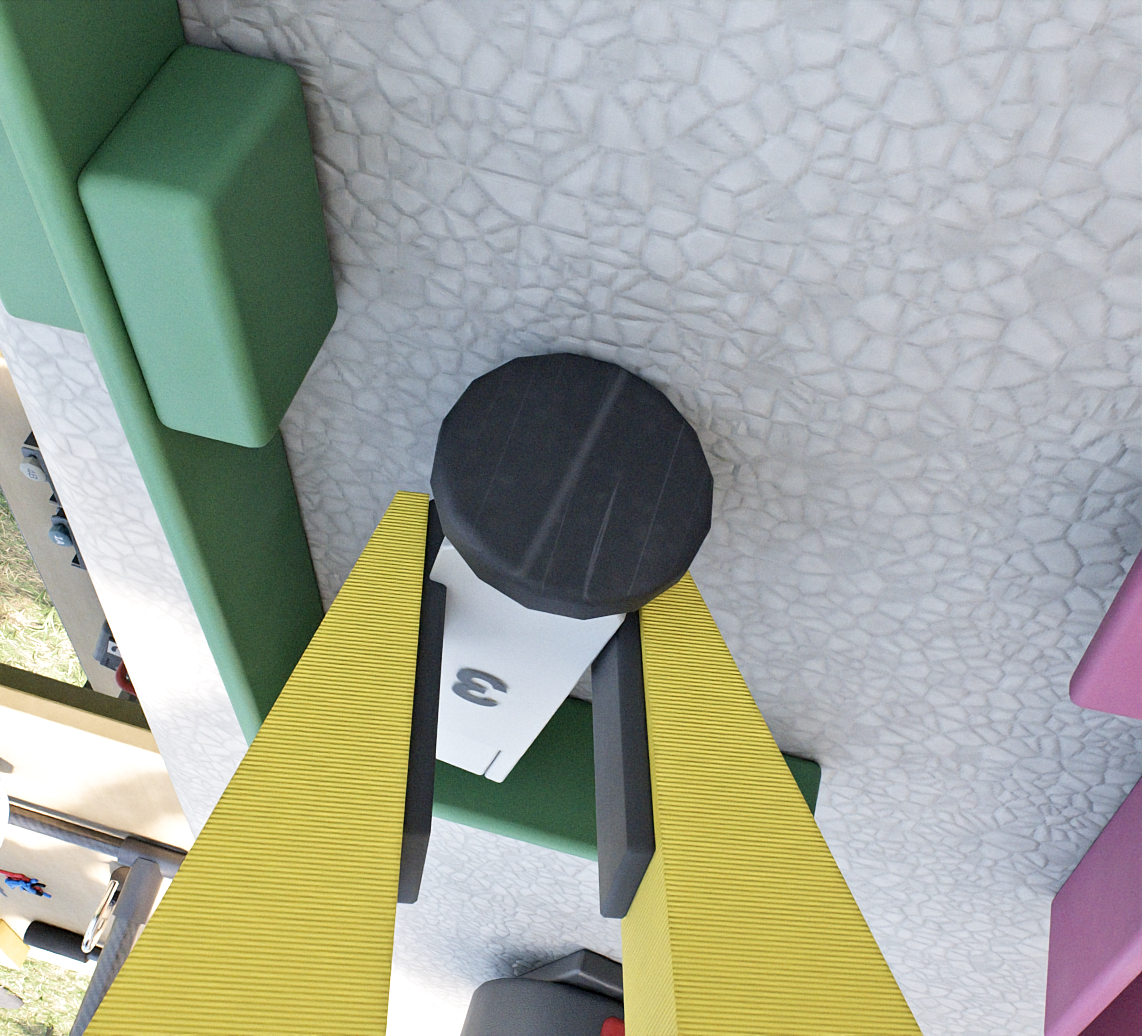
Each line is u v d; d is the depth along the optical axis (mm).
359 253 101
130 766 929
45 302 99
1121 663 98
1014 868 153
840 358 95
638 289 95
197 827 227
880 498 107
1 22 69
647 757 94
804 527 112
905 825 152
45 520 1369
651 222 90
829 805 153
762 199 86
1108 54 72
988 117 77
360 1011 75
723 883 86
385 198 95
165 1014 73
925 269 87
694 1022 79
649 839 89
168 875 1043
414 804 88
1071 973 139
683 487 98
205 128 81
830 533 112
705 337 98
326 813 84
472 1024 228
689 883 86
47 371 125
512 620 103
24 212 91
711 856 87
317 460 125
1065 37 72
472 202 93
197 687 177
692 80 80
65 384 126
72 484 142
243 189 81
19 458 1280
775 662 131
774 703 138
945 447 100
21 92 72
